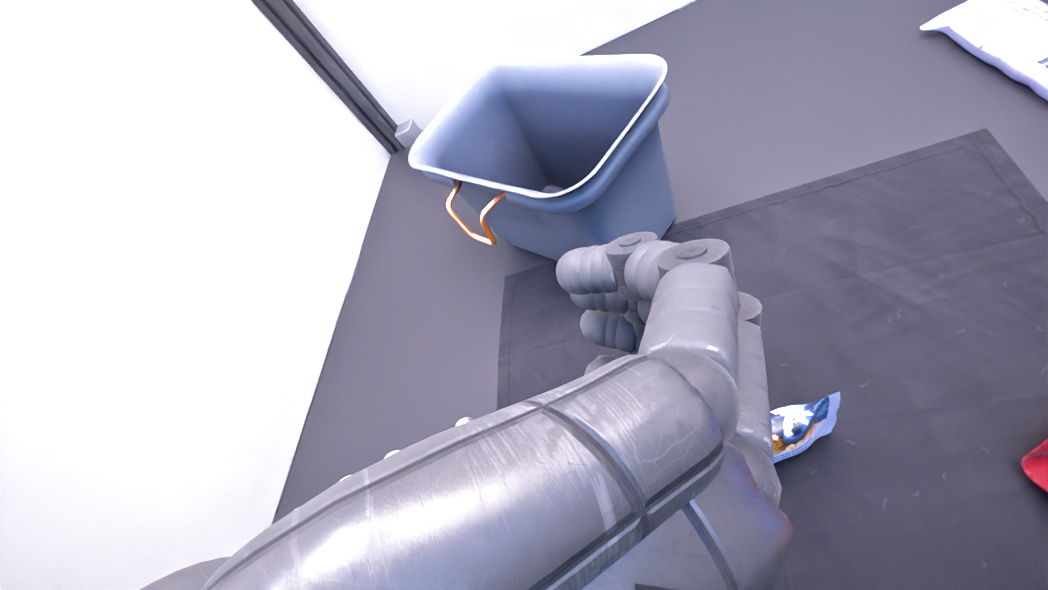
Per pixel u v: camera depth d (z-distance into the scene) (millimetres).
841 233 331
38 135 363
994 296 269
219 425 438
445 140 426
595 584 53
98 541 346
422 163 406
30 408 328
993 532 222
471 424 58
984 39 337
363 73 672
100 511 350
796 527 259
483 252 517
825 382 289
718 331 68
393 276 579
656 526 55
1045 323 252
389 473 52
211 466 425
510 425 55
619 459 52
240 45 545
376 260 618
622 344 147
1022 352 250
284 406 501
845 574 240
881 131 357
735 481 63
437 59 647
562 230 363
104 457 359
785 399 295
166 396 404
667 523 57
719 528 59
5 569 303
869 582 234
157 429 393
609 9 577
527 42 618
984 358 257
